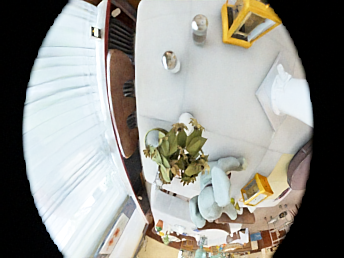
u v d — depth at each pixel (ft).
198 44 0.557
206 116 0.842
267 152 0.666
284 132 0.473
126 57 0.851
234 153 0.870
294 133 0.380
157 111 1.018
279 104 0.371
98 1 0.805
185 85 0.797
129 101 1.326
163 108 0.977
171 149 0.369
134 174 4.348
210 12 0.411
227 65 0.575
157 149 0.406
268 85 0.423
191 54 0.654
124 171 3.229
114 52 0.674
